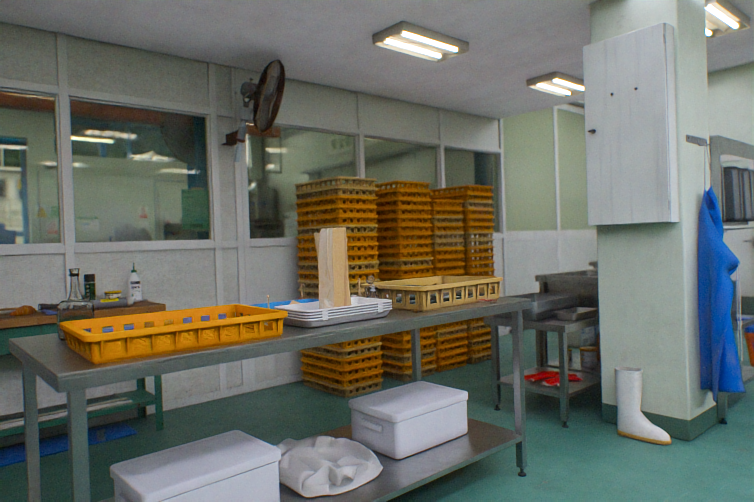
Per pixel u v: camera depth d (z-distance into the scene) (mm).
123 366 1430
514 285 6894
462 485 2562
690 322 3022
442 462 2339
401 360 4507
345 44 3886
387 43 3808
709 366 3085
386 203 4585
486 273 5333
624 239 3228
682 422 3018
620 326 3262
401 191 4475
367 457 2296
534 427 3310
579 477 2604
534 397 3930
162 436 3375
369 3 3234
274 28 3557
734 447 2901
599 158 3191
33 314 3145
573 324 3287
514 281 6895
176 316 1929
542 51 4173
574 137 7908
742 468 2642
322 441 2506
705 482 2508
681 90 2992
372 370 4250
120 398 3502
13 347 1857
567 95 5306
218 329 1651
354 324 1993
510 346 5811
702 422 3114
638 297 3177
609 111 3137
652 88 2955
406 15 3424
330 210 4530
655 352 3115
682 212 2987
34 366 1564
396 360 4548
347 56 4137
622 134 3085
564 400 3279
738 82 7231
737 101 7246
